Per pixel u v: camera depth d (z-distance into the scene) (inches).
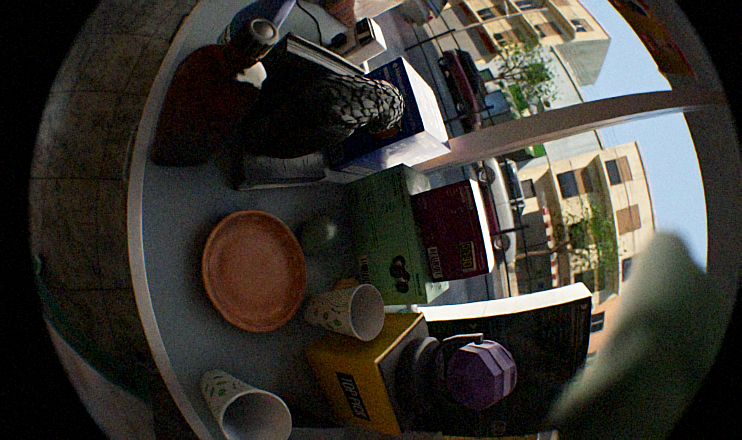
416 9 190.41
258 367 9.48
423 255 16.72
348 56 20.52
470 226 15.53
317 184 17.12
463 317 16.68
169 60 7.07
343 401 11.15
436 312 19.46
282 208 13.95
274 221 12.16
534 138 19.43
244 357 9.06
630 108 12.76
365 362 9.97
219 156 10.60
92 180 9.93
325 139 10.64
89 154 8.92
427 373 11.37
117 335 9.53
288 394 10.20
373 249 18.20
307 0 19.04
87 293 6.89
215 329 8.32
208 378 6.26
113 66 8.89
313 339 13.27
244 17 7.43
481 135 21.88
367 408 10.26
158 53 17.13
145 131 6.47
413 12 193.96
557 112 17.70
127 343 10.53
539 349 13.19
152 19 12.45
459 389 9.58
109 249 12.12
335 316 11.39
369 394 10.06
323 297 12.77
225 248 9.85
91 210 9.80
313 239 13.37
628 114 13.07
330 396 11.68
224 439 5.40
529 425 12.25
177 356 5.97
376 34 19.21
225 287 9.30
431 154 20.11
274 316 11.03
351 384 10.59
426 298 15.75
